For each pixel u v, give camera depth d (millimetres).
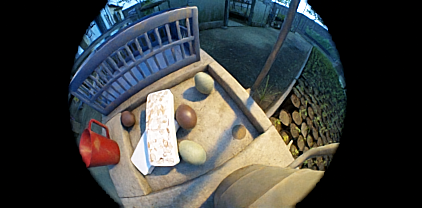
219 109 299
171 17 163
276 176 69
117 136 200
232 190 96
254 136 251
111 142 157
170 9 294
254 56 1120
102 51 103
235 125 272
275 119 500
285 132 445
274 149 189
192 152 184
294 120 476
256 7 1441
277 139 203
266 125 227
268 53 1209
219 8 1272
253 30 1805
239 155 196
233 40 1343
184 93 329
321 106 501
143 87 289
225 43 1276
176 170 203
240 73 940
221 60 1042
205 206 118
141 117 281
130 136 242
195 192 143
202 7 1137
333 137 287
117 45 127
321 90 622
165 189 153
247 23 2180
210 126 272
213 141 250
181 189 145
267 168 112
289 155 170
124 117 218
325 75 846
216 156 227
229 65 999
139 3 3838
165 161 165
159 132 200
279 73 977
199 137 256
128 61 400
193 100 315
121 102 257
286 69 1034
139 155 188
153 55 227
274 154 182
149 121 213
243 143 243
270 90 832
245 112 276
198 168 209
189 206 116
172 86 339
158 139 191
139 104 295
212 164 215
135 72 338
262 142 204
